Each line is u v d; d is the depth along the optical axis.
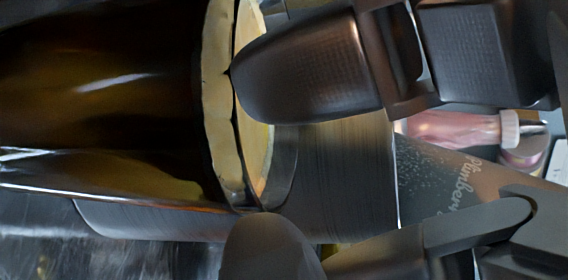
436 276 0.137
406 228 0.148
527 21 0.096
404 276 0.138
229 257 0.102
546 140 0.931
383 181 0.234
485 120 0.639
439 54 0.111
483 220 0.137
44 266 0.250
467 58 0.105
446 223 0.142
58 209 0.265
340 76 0.123
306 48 0.123
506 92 0.101
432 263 0.136
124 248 0.324
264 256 0.096
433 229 0.141
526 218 0.130
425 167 0.247
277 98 0.129
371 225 0.249
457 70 0.109
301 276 0.089
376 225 0.249
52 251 0.257
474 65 0.105
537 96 0.099
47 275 0.252
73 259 0.274
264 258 0.095
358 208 0.243
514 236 0.126
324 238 0.265
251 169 0.197
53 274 0.256
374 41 0.121
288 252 0.094
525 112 0.921
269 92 0.129
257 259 0.095
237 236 0.110
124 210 0.269
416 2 0.118
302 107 0.128
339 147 0.233
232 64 0.135
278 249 0.096
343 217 0.248
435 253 0.135
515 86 0.099
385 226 0.249
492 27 0.097
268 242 0.104
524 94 0.098
